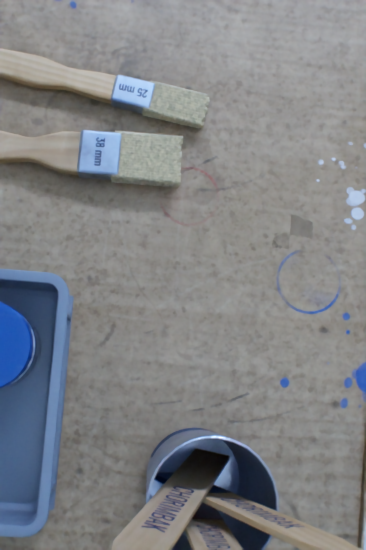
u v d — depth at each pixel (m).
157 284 0.539
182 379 0.528
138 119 0.561
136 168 0.536
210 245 0.547
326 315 0.544
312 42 0.584
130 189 0.551
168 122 0.563
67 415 0.517
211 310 0.538
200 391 0.527
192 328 0.535
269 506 0.421
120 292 0.536
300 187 0.561
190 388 0.527
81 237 0.541
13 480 0.503
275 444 0.524
